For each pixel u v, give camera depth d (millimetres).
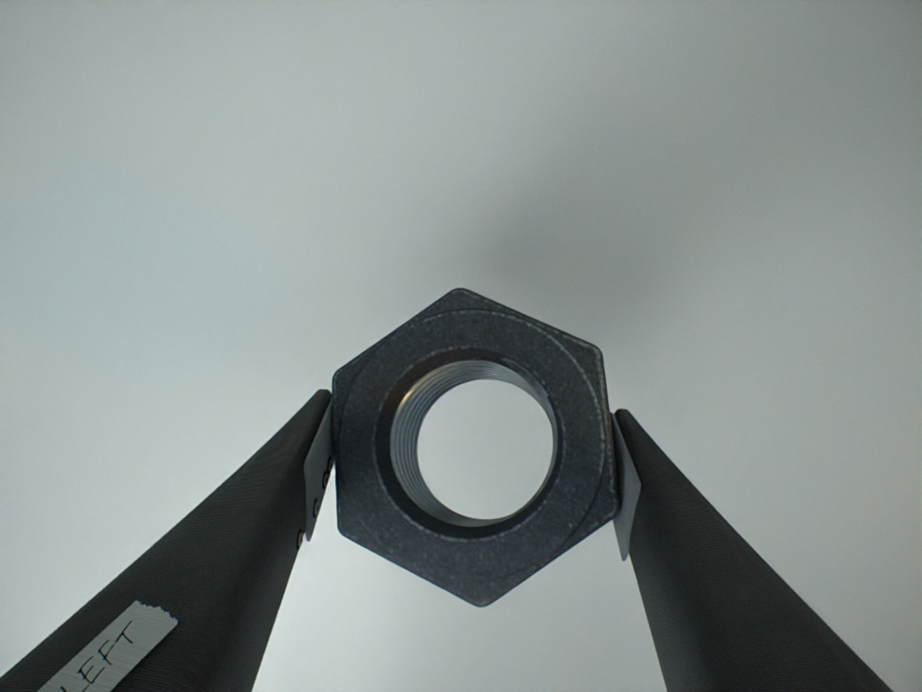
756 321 250
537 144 247
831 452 253
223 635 95
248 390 251
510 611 256
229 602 99
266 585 110
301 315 250
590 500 140
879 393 252
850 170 248
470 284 249
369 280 249
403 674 257
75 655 87
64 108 246
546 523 141
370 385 150
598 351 146
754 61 245
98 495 253
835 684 91
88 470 253
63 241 248
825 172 248
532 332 147
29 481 253
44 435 252
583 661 257
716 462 253
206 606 96
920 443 253
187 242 248
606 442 142
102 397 251
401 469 155
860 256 249
